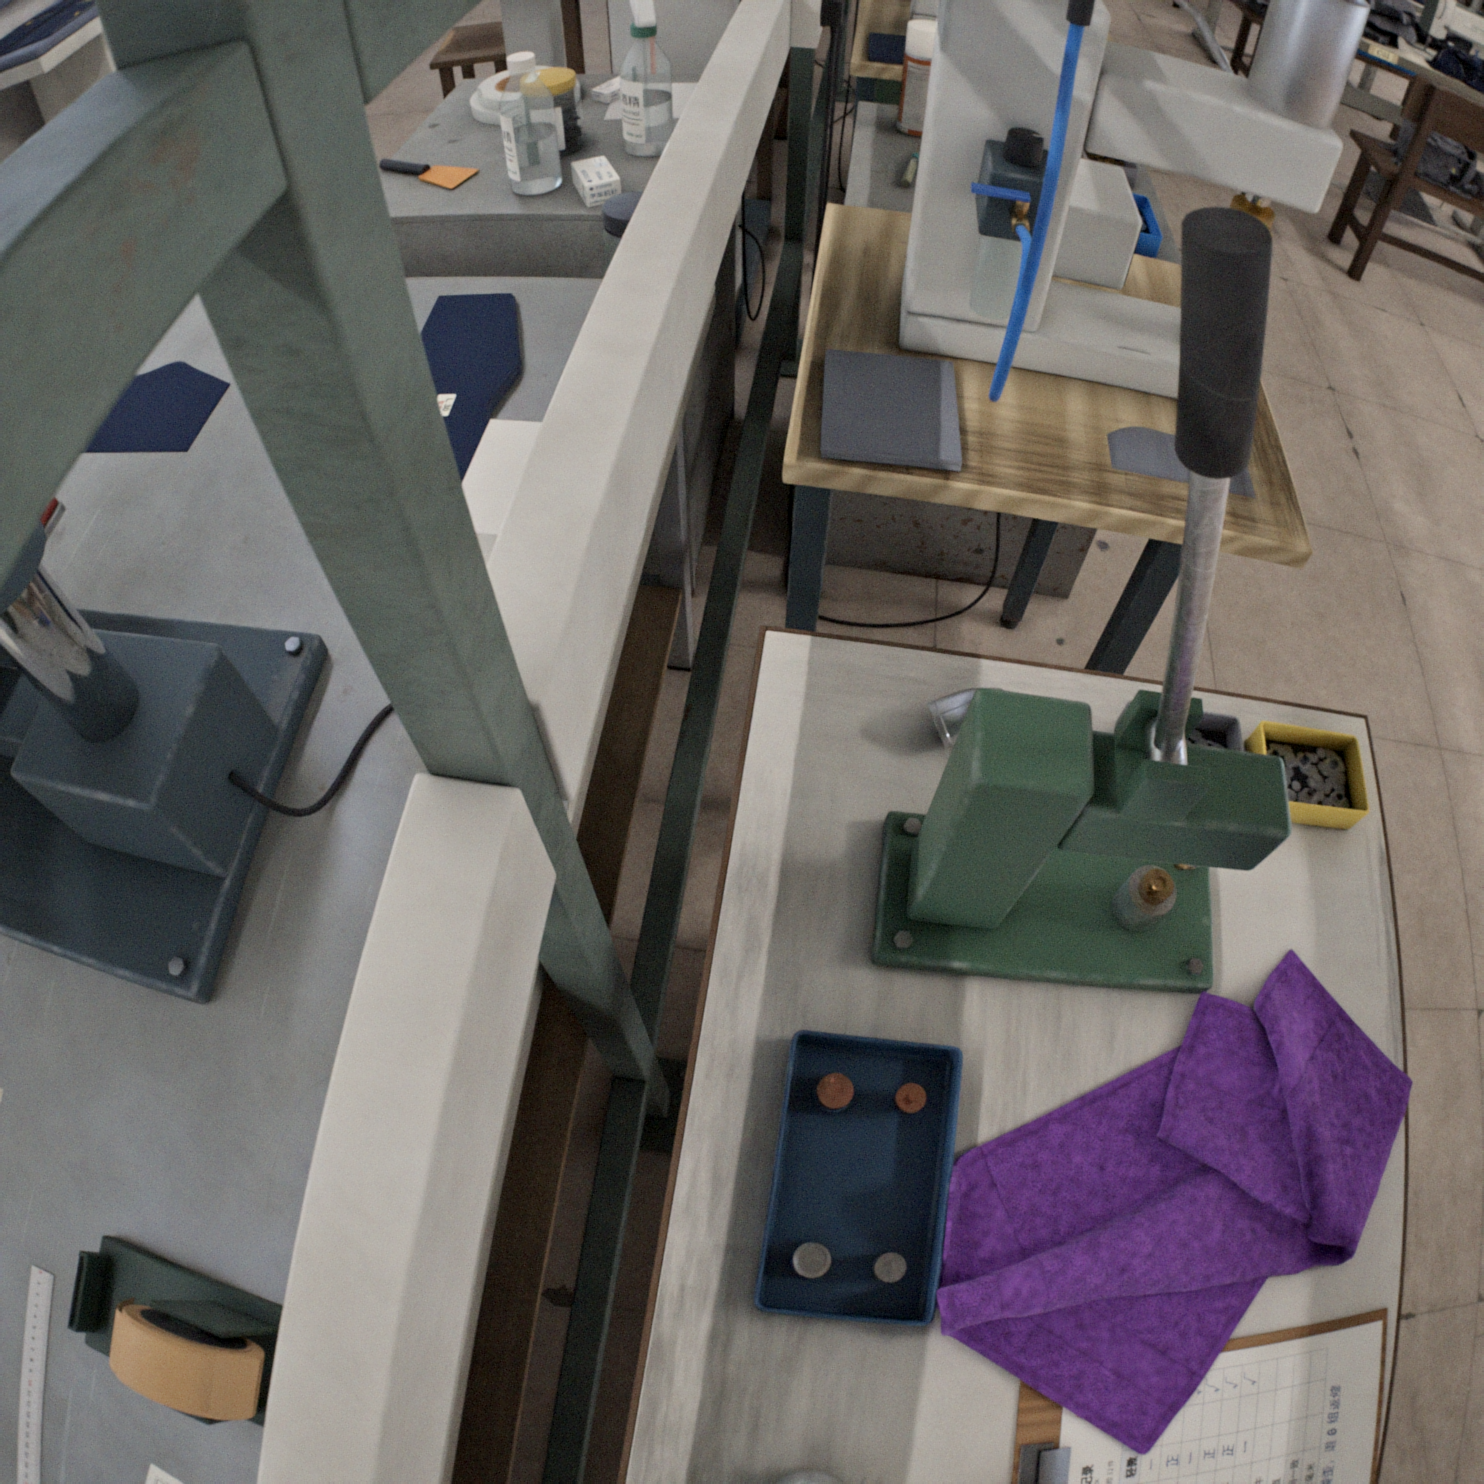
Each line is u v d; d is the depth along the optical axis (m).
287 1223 0.601
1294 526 0.874
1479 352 2.413
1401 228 2.807
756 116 0.840
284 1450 0.270
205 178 0.143
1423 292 2.563
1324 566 1.889
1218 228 0.249
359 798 0.776
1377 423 2.157
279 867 0.743
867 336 0.993
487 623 0.359
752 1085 0.667
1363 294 2.496
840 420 0.904
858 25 1.523
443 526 0.301
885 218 1.123
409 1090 0.350
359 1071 0.352
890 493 0.907
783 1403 0.551
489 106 1.264
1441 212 2.769
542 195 1.155
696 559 1.764
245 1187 0.612
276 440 0.246
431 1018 0.364
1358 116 3.441
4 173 0.118
